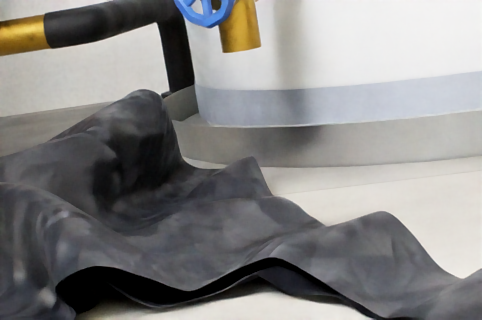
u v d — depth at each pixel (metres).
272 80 0.747
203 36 0.818
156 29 1.283
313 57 0.715
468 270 0.433
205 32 0.811
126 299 0.472
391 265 0.426
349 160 0.676
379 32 0.683
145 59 1.294
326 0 0.697
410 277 0.419
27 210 0.489
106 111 0.630
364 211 0.558
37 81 1.325
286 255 0.433
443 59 0.673
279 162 0.711
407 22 0.675
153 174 0.657
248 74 0.767
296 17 0.716
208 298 0.454
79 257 0.434
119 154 0.613
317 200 0.601
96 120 0.619
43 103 1.331
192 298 0.447
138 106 0.642
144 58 1.294
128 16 0.950
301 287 0.434
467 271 0.432
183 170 0.705
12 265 0.504
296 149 0.696
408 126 0.650
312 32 0.710
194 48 0.855
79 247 0.440
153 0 1.054
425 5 0.667
